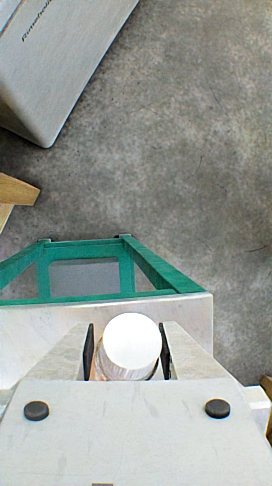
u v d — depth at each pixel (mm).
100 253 1046
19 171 1199
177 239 1302
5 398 101
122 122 1237
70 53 782
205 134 1285
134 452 62
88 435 66
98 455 61
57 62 729
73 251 1034
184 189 1290
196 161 1288
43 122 900
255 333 1383
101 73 1211
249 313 1371
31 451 60
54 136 1127
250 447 62
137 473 56
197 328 349
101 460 59
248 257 1350
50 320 327
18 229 1216
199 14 1241
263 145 1322
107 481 54
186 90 1261
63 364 130
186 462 59
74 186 1232
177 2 1225
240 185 1321
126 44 1213
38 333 326
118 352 147
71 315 330
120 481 54
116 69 1217
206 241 1319
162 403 78
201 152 1288
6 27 424
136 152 1254
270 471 55
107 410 75
